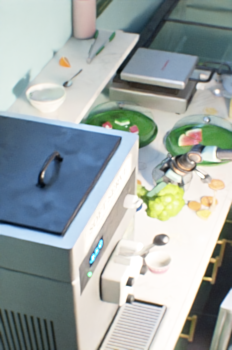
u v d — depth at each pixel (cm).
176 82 279.0
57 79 240.6
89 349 188.8
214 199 244.3
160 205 216.4
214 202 245.5
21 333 180.4
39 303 165.9
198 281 224.4
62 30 253.2
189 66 287.6
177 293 220.6
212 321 313.7
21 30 220.0
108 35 263.8
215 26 354.7
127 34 264.5
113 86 291.4
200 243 237.2
